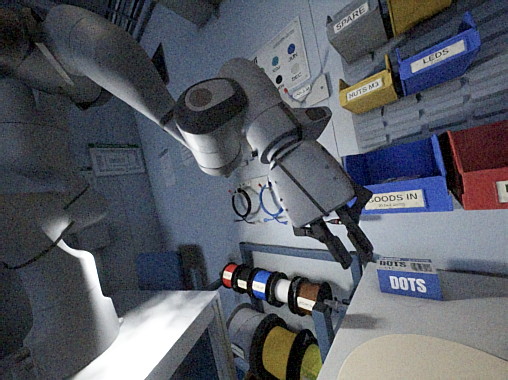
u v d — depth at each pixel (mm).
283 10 646
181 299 567
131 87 332
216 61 908
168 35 1152
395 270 407
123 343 429
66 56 325
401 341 304
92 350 401
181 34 1061
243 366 1212
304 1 595
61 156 410
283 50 665
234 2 778
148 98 358
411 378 252
